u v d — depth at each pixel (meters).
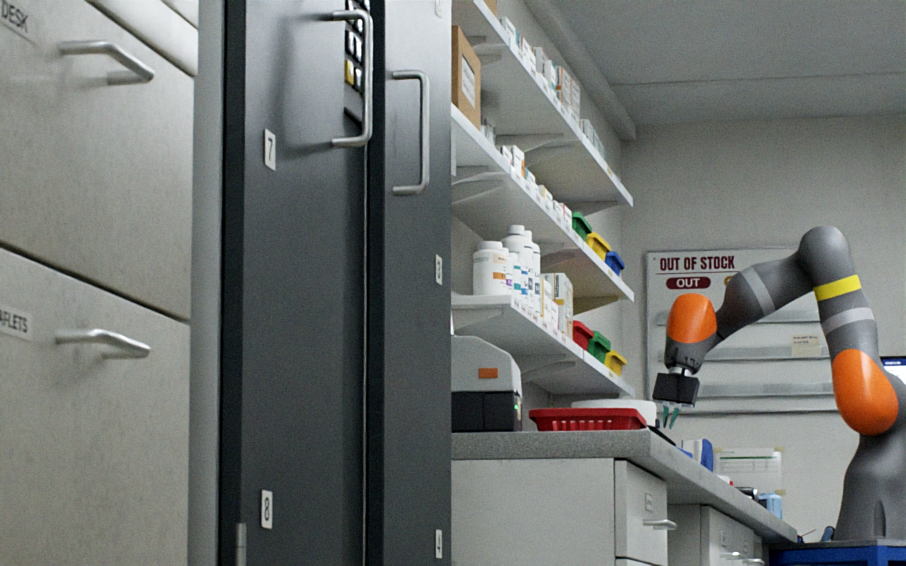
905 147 8.260
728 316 6.716
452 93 4.604
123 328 1.874
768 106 8.158
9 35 1.665
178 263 2.009
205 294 2.192
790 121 8.348
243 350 2.190
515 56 5.197
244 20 2.226
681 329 6.633
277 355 2.298
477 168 5.015
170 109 2.000
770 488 8.200
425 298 2.933
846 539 6.444
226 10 2.231
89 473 1.793
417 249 2.898
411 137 2.882
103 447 1.824
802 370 8.211
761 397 8.226
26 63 1.694
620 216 8.397
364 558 2.690
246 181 2.214
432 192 2.988
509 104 5.681
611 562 3.712
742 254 8.300
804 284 6.700
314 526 2.410
